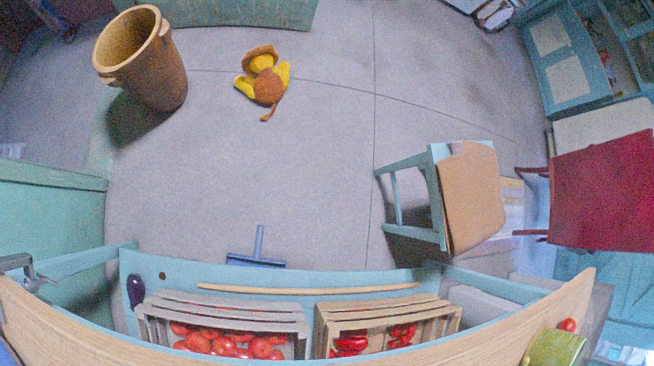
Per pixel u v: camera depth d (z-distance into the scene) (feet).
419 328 2.621
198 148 2.747
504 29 4.688
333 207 3.090
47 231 1.208
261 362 0.821
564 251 4.301
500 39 4.501
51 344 0.234
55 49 1.954
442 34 3.844
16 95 1.579
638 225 0.919
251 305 2.078
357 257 3.125
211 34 2.831
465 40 4.024
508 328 0.592
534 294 1.386
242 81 2.758
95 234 2.134
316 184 3.058
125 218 2.452
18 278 0.470
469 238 1.748
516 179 4.038
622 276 1.925
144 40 1.793
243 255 2.762
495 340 0.547
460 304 3.085
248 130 2.903
